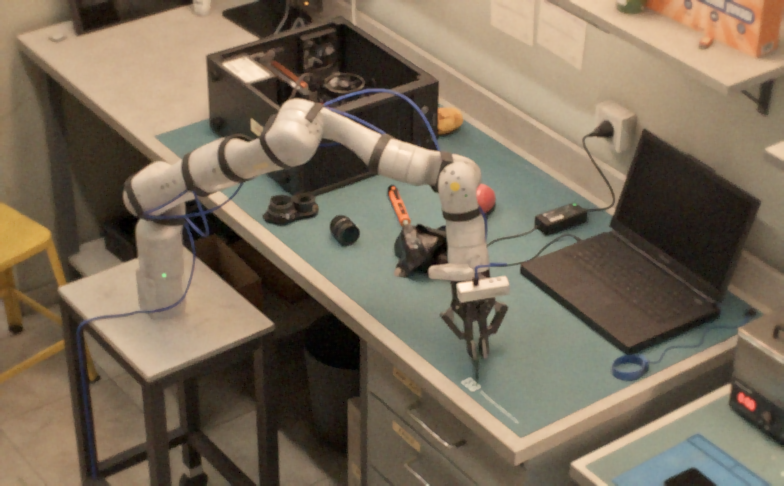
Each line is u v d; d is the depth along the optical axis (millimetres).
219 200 3687
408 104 3739
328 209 3656
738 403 3050
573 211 3603
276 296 4528
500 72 3891
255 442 4337
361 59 3999
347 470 4250
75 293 3637
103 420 4404
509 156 3850
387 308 3355
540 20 3706
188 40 4322
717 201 3317
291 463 4270
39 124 4530
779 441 3012
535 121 3825
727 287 3307
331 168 3693
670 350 3249
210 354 3478
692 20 3080
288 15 4419
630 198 3499
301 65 3995
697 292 3358
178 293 3550
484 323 3181
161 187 3349
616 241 3518
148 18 4425
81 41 4312
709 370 3254
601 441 3144
